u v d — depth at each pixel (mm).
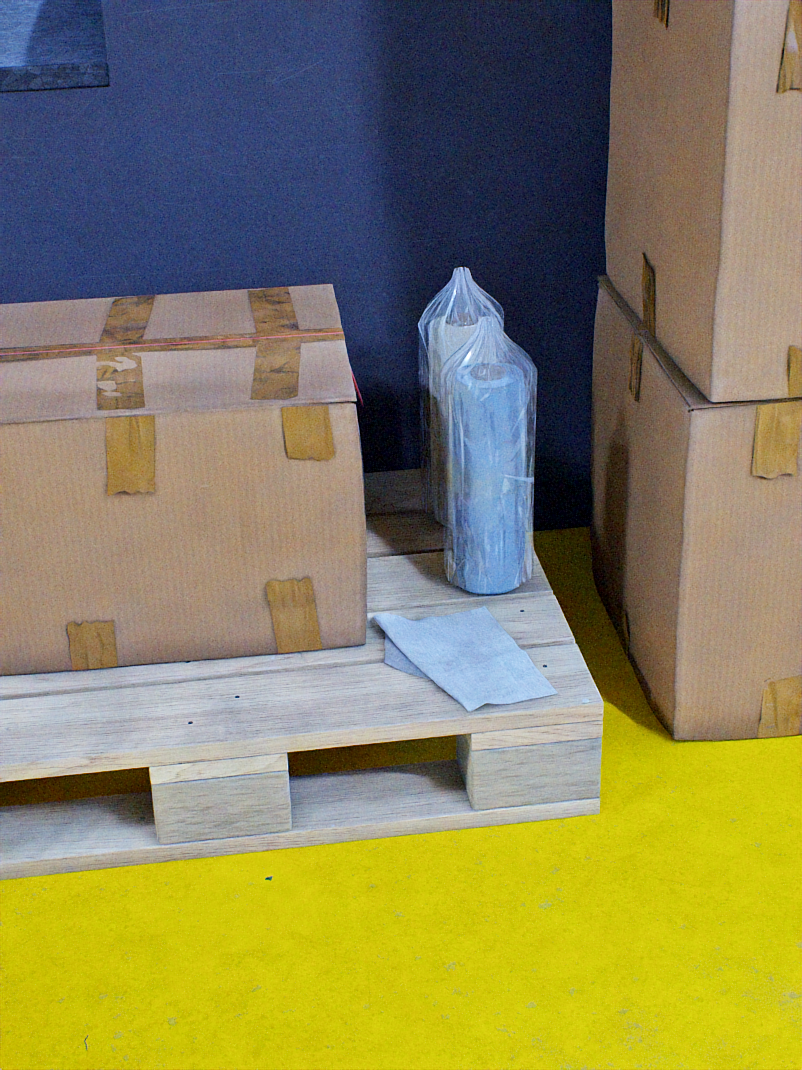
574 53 2067
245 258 2128
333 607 1796
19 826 1757
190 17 1983
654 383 1818
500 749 1726
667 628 1844
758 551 1778
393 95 2059
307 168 2086
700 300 1672
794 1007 1520
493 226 2155
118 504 1708
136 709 1729
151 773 1678
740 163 1570
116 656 1791
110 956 1607
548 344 2242
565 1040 1492
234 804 1710
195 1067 1475
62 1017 1535
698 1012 1518
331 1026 1515
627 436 1953
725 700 1861
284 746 1686
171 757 1672
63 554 1726
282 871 1713
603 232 2180
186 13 1980
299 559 1760
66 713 1726
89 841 1731
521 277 2192
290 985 1564
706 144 1608
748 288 1633
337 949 1607
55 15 2271
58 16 2264
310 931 1631
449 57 2048
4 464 1679
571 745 1735
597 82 2088
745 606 1807
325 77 2038
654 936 1610
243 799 1708
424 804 1772
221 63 2013
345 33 2017
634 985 1551
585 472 2339
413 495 2158
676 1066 1461
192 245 2110
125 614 1769
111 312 1927
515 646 1815
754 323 1649
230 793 1703
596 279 2208
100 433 1674
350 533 1754
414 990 1554
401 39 2030
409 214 2132
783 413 1708
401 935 1622
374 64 2039
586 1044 1487
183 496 1711
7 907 1675
